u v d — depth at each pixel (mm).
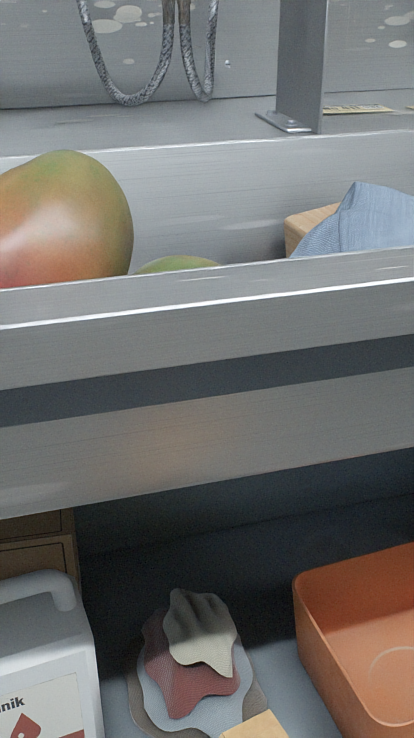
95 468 454
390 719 914
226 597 1096
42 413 407
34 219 427
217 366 423
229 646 884
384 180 744
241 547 1190
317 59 686
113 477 461
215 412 456
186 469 474
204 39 862
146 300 364
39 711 788
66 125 757
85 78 847
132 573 1141
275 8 866
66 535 931
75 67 839
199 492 1209
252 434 474
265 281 385
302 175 718
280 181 714
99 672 982
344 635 1029
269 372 435
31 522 951
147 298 366
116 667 989
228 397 453
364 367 452
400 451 1288
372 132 720
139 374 412
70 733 824
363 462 1276
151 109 837
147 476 468
